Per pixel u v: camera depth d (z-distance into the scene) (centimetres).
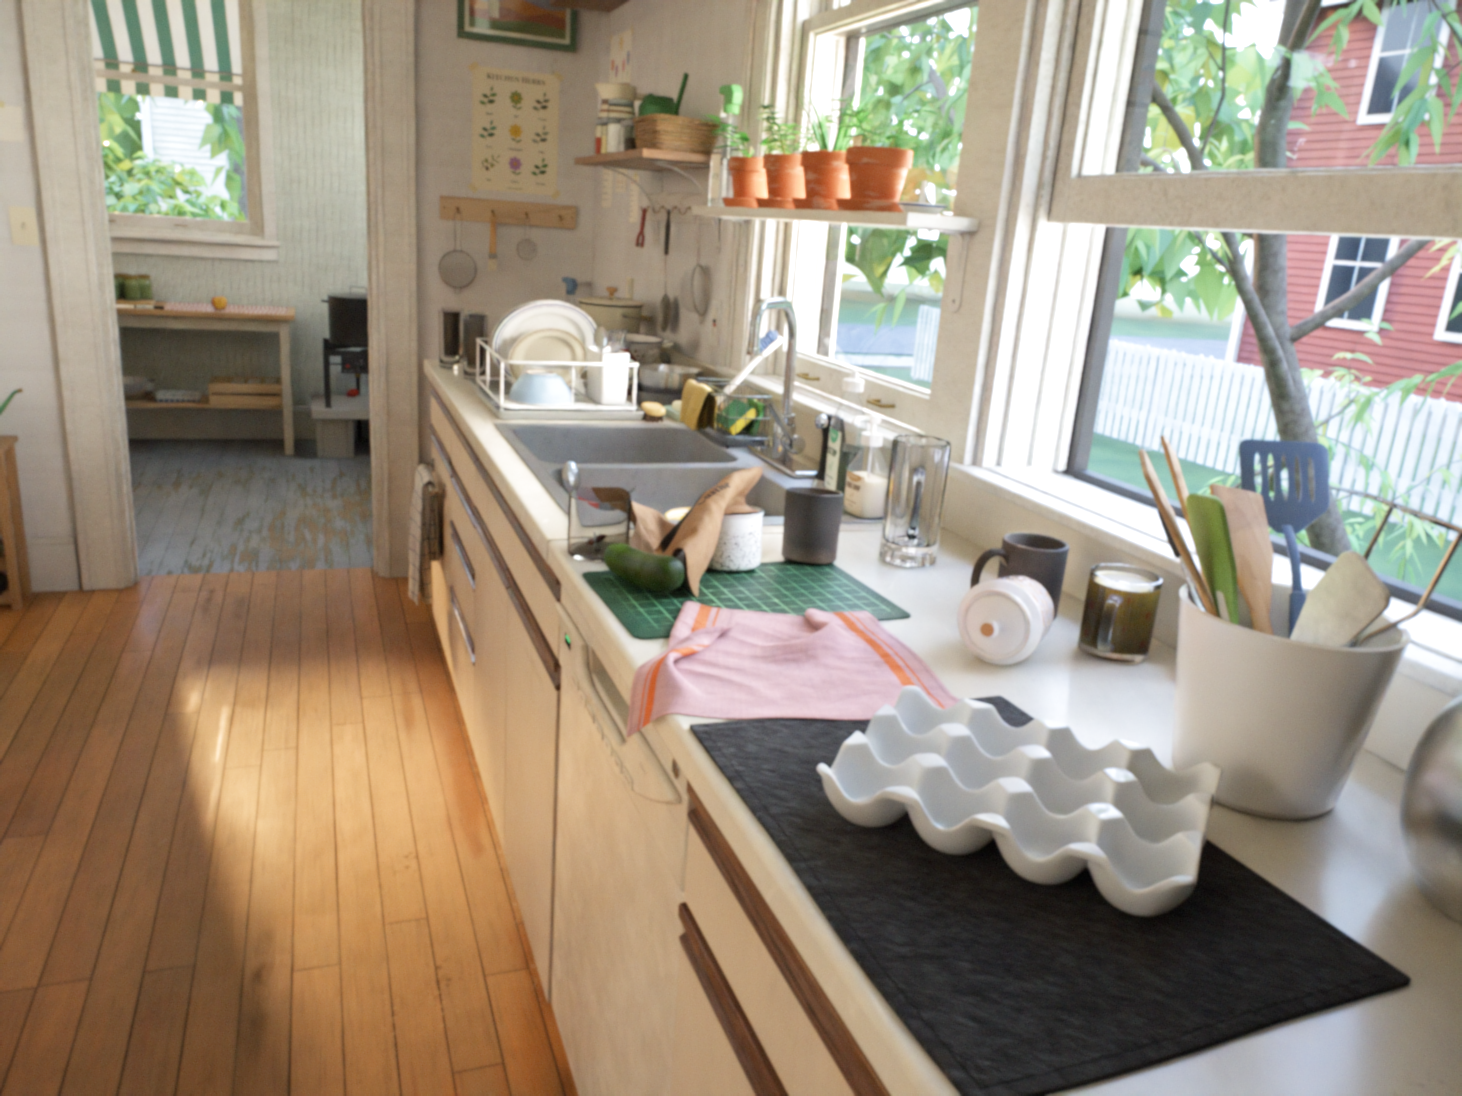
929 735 93.0
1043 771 88.2
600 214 389.7
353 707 303.7
